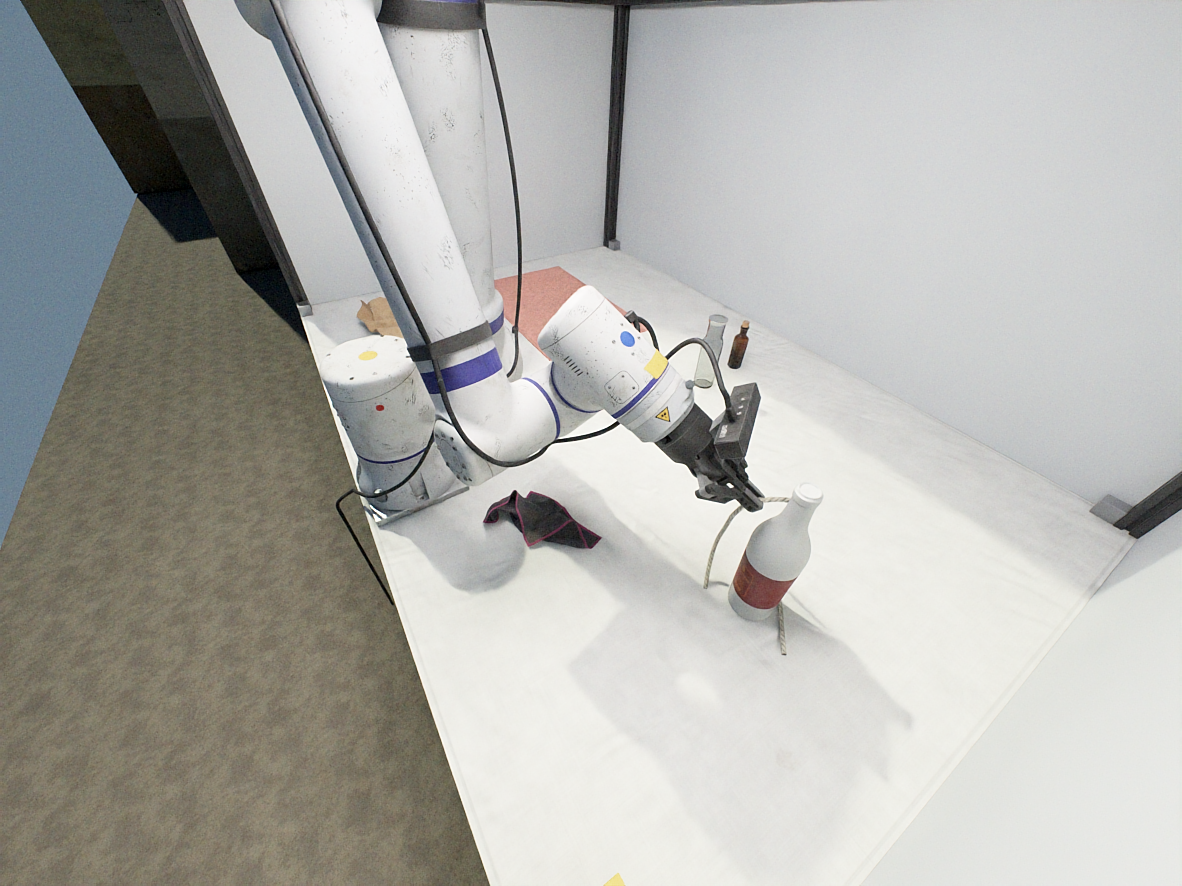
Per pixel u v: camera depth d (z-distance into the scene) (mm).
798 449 1026
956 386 1056
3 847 1088
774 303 1402
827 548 827
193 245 4186
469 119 559
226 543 1756
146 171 5394
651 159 1628
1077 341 855
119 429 2245
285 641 1478
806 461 997
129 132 5141
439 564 789
